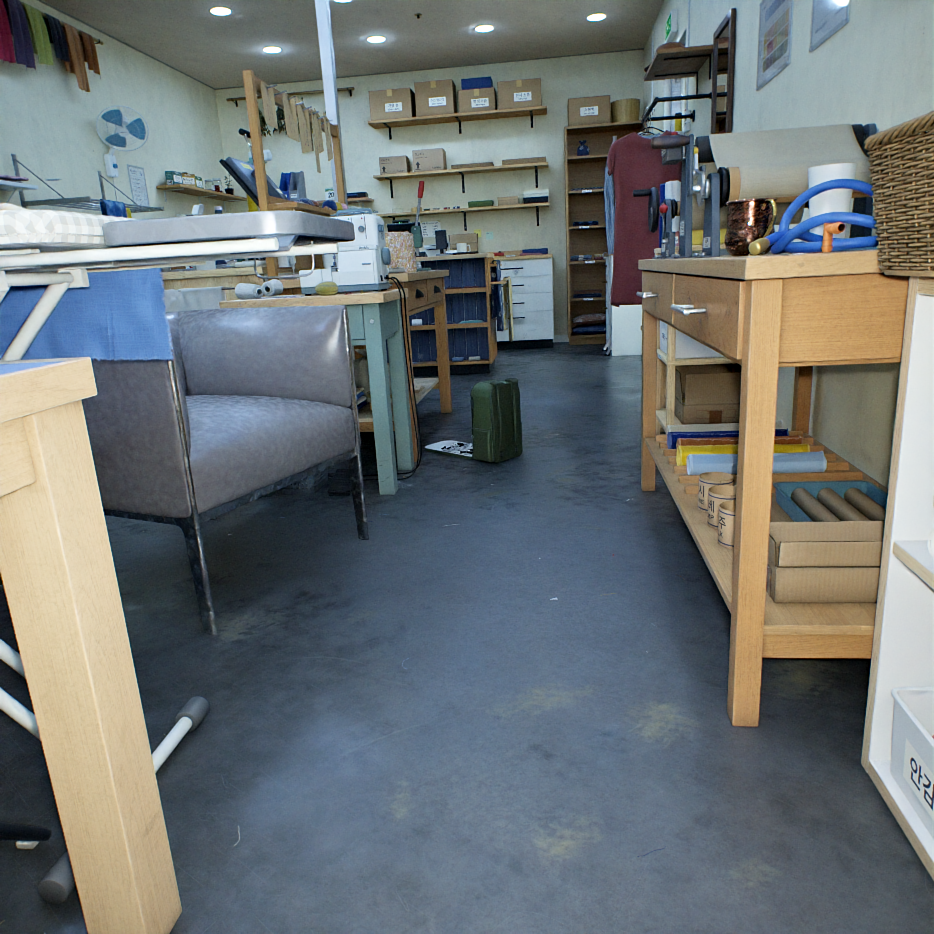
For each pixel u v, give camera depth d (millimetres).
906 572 1060
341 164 4020
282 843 1091
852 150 1757
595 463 3021
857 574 1283
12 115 4588
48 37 4735
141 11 5162
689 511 1809
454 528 2366
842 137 1793
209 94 7244
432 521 2443
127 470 1698
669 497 2544
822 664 1475
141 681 1561
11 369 705
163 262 1095
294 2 5163
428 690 1465
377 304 2575
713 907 942
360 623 1762
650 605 1766
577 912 947
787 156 1772
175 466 1632
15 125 4611
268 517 2583
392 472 2737
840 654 1250
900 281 1083
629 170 4311
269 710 1429
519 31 6104
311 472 2054
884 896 944
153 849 913
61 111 5048
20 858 1092
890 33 1885
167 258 1090
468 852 1054
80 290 1244
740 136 1840
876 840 1033
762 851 1025
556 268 7439
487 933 925
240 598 1940
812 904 938
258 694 1486
